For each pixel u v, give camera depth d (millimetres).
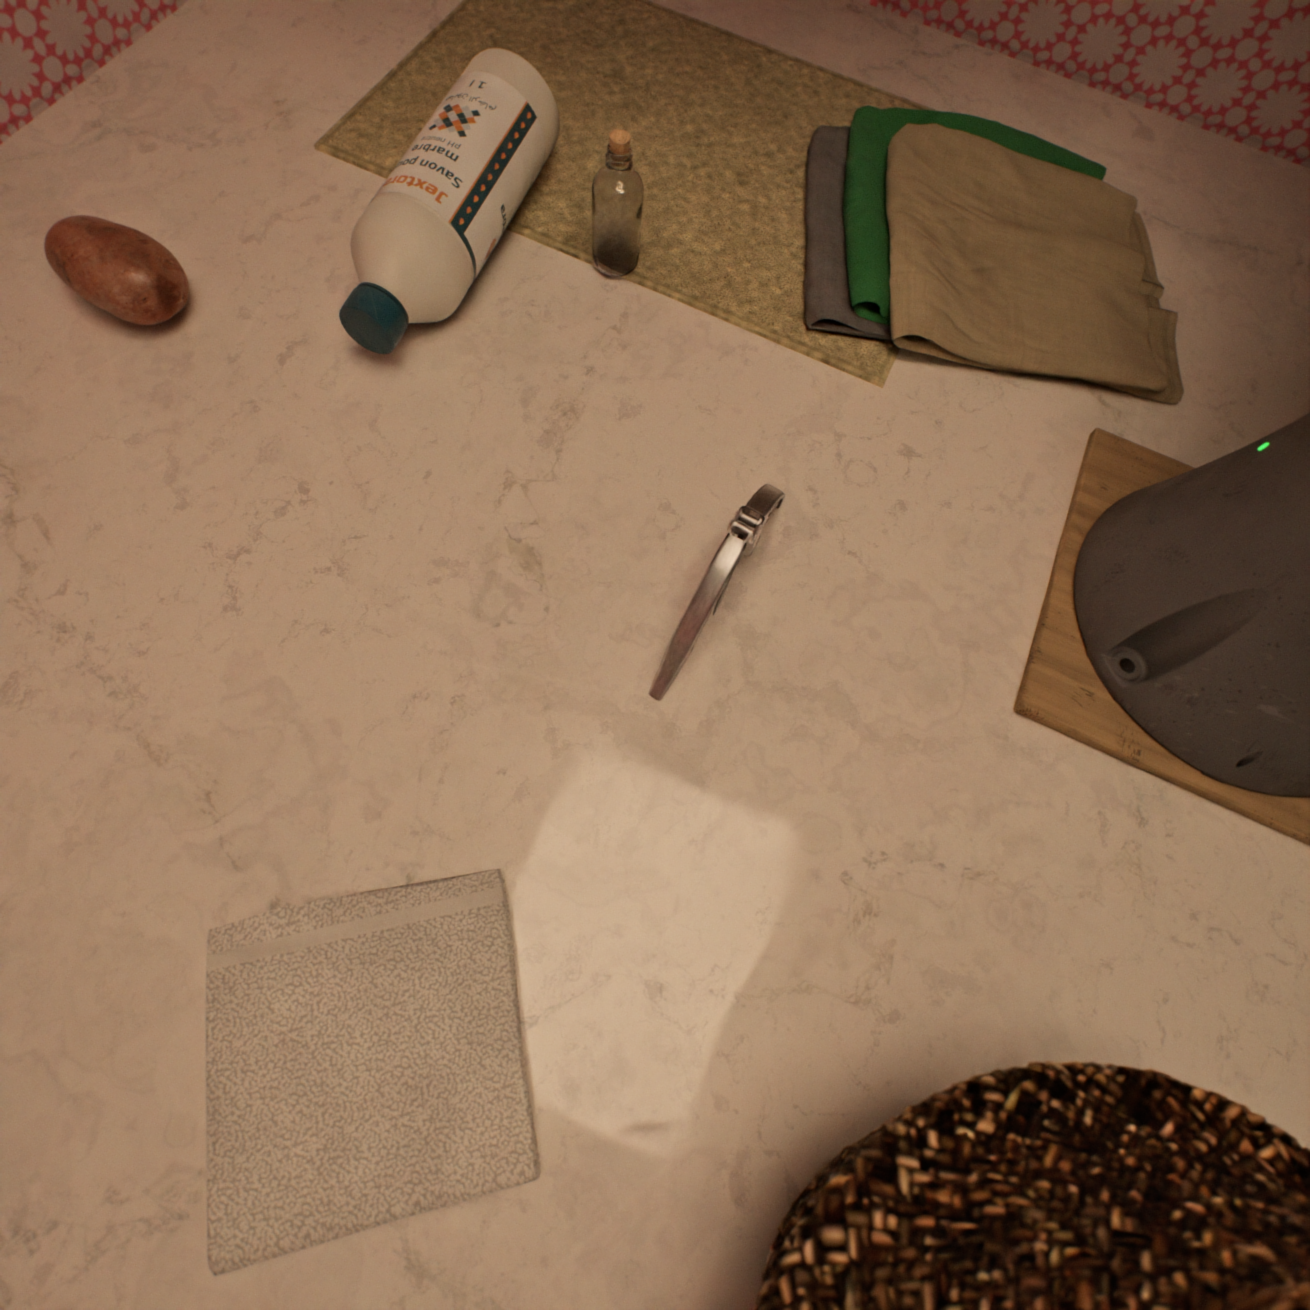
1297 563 390
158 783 433
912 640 511
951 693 499
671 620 501
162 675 457
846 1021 417
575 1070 397
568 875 434
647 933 426
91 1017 387
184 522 497
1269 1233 220
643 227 633
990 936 441
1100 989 436
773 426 570
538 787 451
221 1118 358
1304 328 663
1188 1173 251
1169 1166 254
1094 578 507
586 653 487
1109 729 487
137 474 507
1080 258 632
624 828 447
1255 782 469
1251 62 706
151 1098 376
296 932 392
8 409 518
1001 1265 230
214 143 632
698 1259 370
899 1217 263
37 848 415
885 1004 422
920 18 785
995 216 641
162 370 541
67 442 512
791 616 510
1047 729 495
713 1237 374
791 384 587
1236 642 426
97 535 488
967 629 518
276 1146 356
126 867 415
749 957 425
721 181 663
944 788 473
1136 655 496
